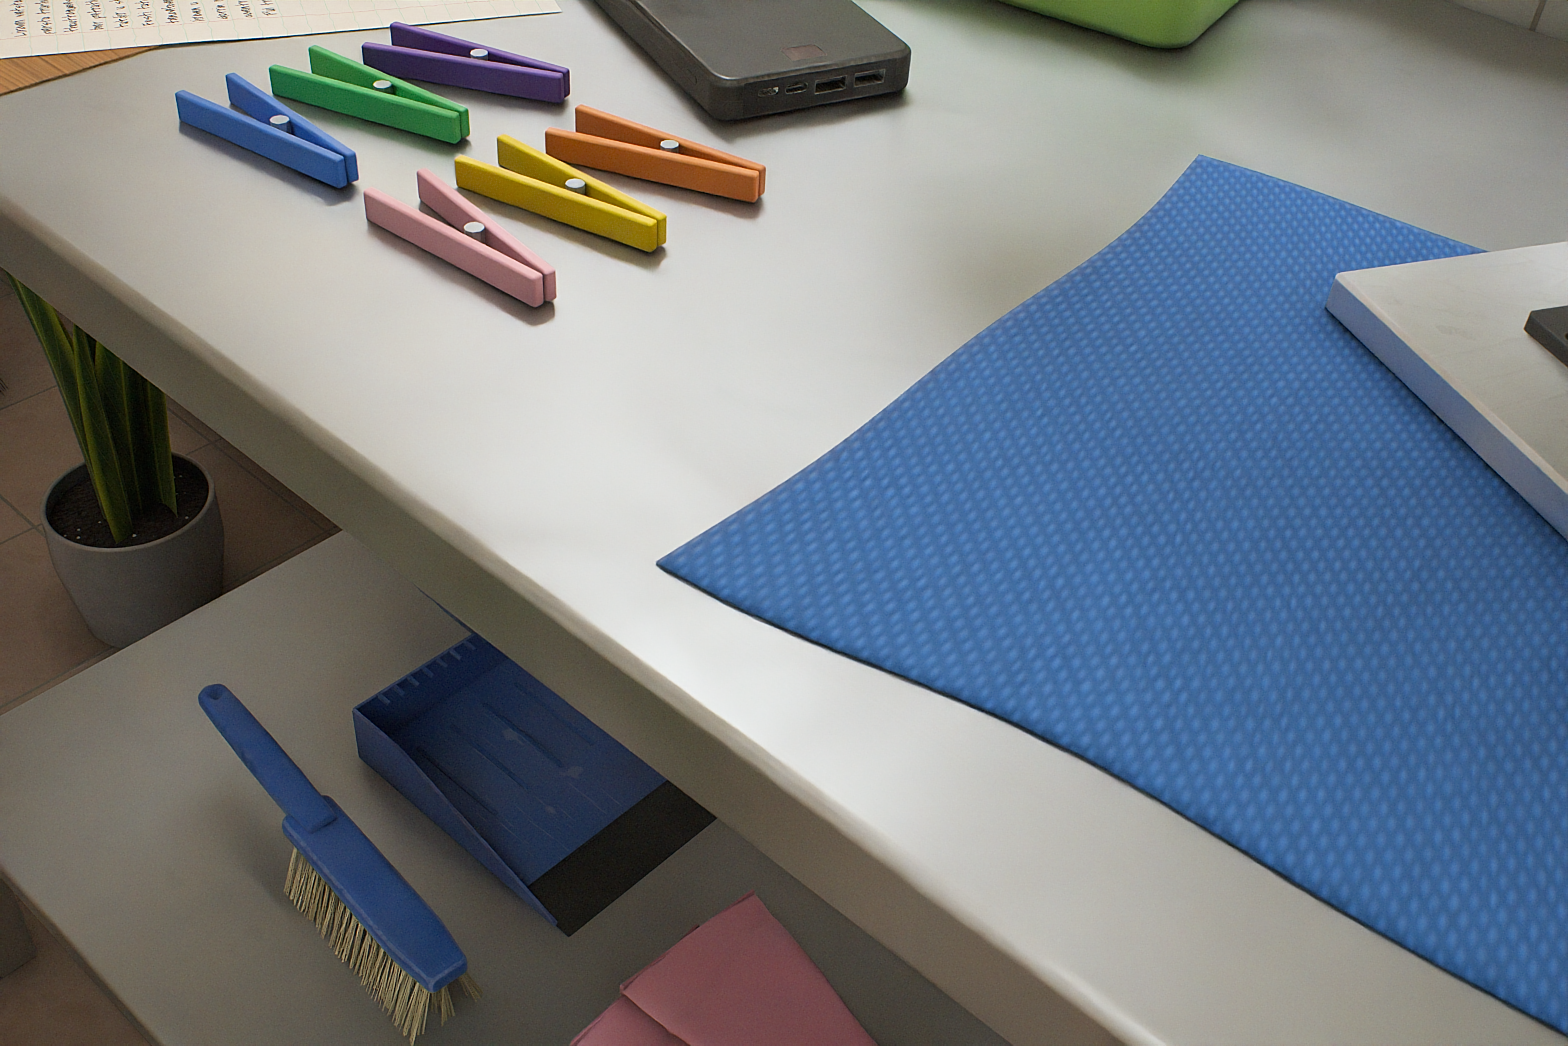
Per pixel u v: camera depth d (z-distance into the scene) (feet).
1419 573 1.318
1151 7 2.028
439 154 1.735
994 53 2.029
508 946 3.414
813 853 1.126
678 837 3.656
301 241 1.584
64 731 3.771
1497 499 1.400
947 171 1.785
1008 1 2.130
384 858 3.325
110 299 1.520
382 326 1.484
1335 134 1.923
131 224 1.586
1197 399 1.483
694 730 1.159
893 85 1.905
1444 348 1.494
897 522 1.319
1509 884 1.080
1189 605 1.269
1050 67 2.009
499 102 1.835
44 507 4.769
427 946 3.171
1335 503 1.380
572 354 1.472
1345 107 1.981
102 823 3.580
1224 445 1.432
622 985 3.299
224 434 1.483
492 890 3.518
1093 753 1.141
